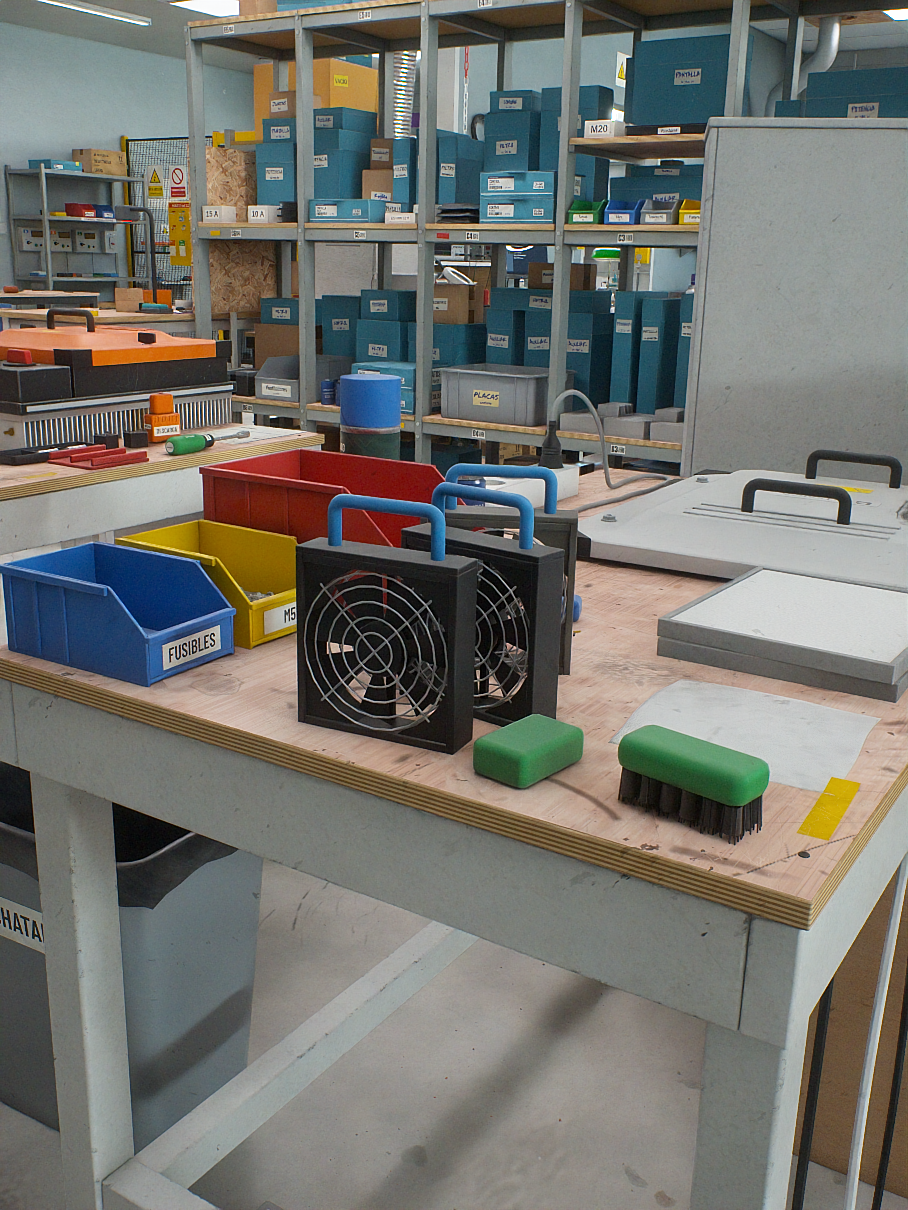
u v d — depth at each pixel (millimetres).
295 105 4513
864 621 1030
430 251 3997
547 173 3685
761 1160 717
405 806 774
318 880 2223
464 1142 1571
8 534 1697
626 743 724
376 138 4548
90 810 1040
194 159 4418
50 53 10591
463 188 4211
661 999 699
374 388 1241
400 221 4006
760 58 9829
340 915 2106
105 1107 1121
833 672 939
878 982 991
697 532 1327
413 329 4396
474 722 862
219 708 876
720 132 1822
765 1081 703
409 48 4399
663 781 711
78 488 1789
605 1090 1677
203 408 2302
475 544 836
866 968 1450
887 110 3330
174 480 1953
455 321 4332
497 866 743
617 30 3964
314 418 4386
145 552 1021
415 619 808
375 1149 1555
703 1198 747
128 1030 1422
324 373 4520
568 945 727
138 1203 1107
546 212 3717
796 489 1335
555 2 3539
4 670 972
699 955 678
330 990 1890
